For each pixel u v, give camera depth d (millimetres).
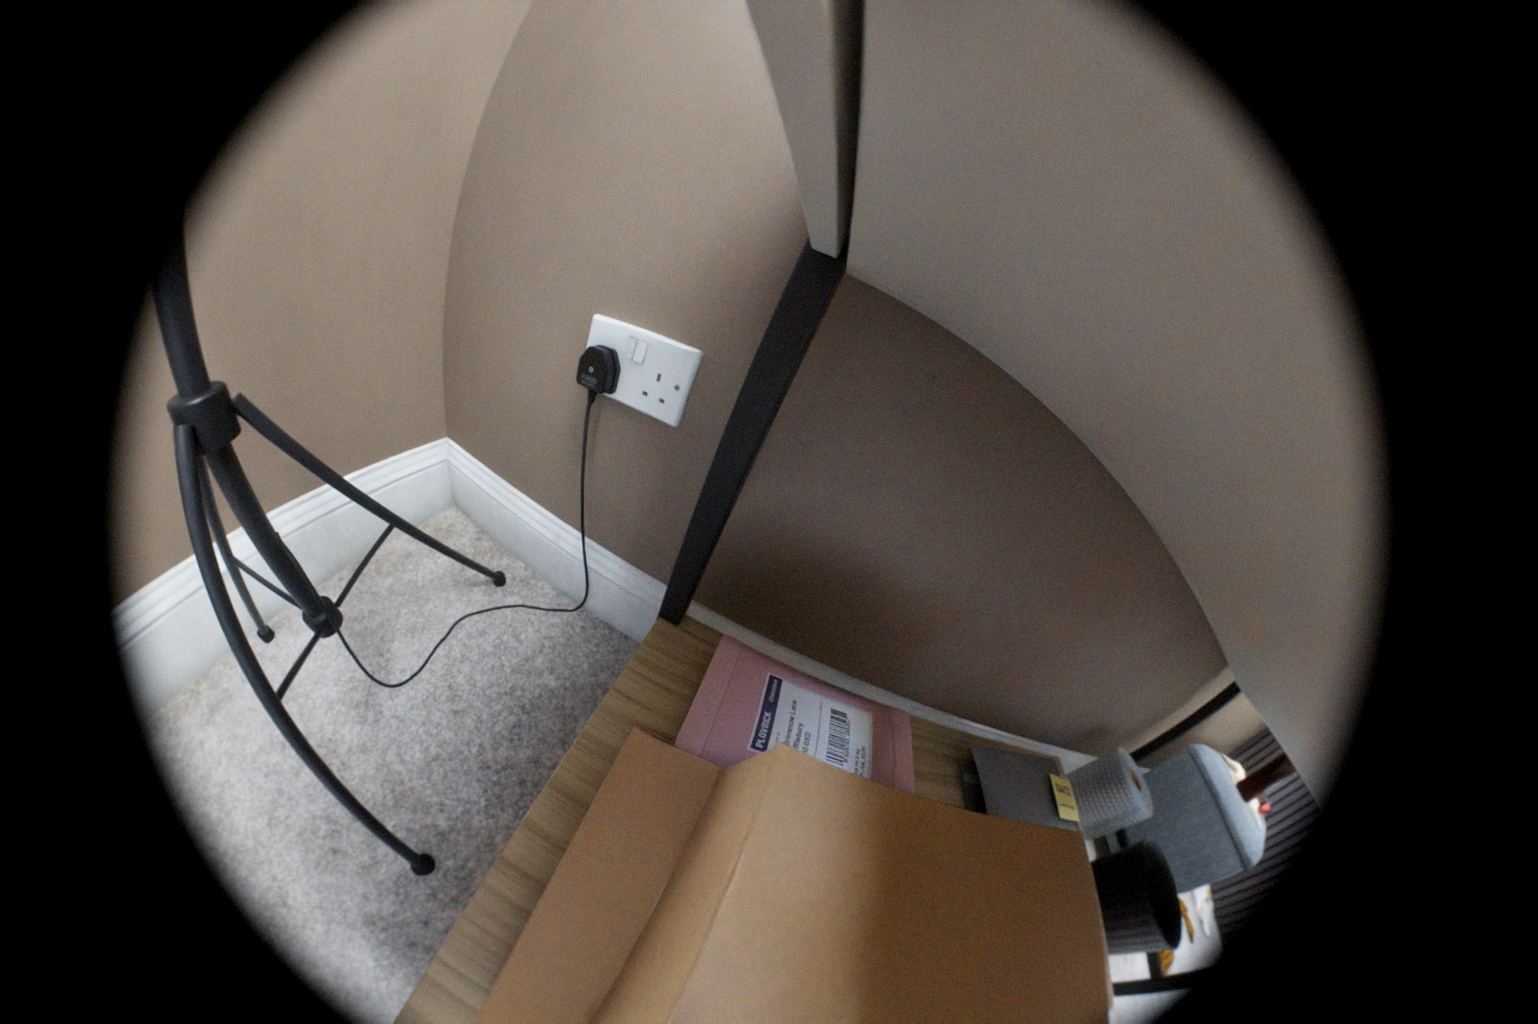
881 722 307
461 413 404
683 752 148
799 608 383
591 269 246
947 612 325
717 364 269
